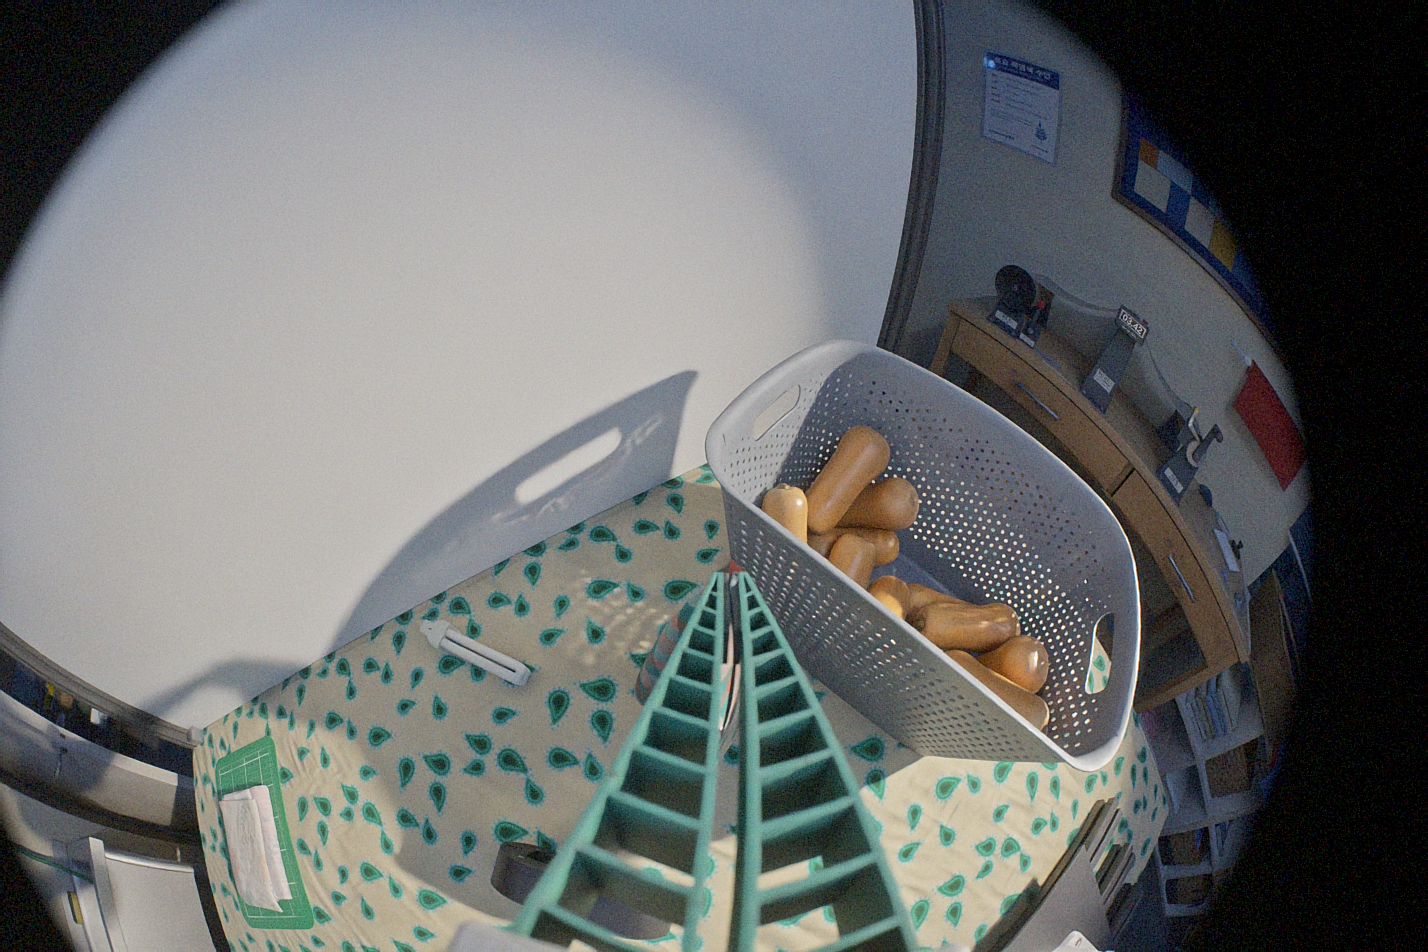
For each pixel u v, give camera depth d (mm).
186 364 139
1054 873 155
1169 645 450
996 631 265
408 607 471
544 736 373
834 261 352
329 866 285
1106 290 395
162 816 469
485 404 326
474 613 461
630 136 186
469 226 202
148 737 1026
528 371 322
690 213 259
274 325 173
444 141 142
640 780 62
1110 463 471
